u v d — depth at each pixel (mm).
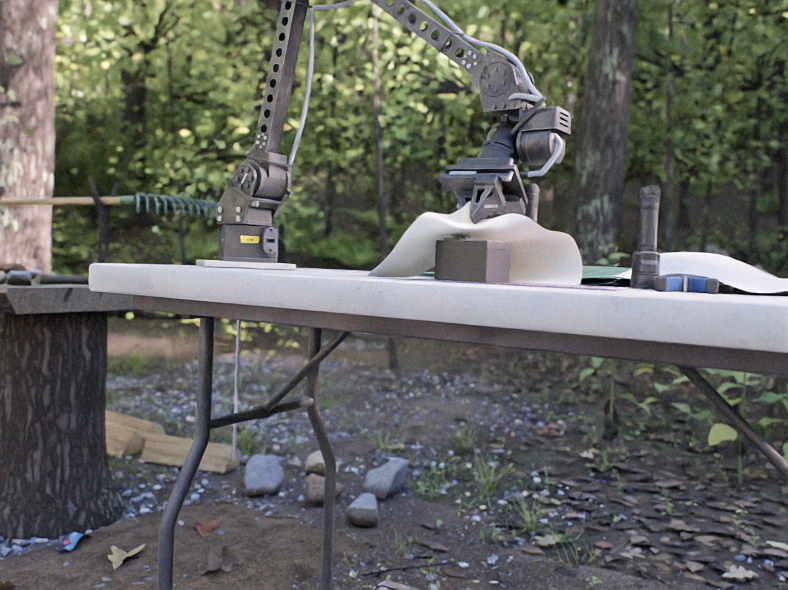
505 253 908
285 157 1333
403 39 4670
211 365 1254
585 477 2678
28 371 1942
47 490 1952
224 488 2400
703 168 17080
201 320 1245
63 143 11937
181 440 2649
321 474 2525
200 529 1978
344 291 922
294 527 2054
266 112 1315
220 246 1353
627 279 1110
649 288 983
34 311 1845
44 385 1956
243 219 1299
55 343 1967
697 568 1889
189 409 3588
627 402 4249
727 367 752
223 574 1731
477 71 1059
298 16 1273
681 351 775
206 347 1245
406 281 884
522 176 1004
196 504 2210
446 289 847
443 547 1962
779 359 727
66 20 8294
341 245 10816
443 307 849
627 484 2620
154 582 1674
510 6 9451
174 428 3151
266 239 1313
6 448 1950
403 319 952
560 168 11120
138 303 1217
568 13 8528
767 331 675
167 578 1196
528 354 6173
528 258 1030
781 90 9005
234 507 2202
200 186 4515
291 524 2085
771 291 911
